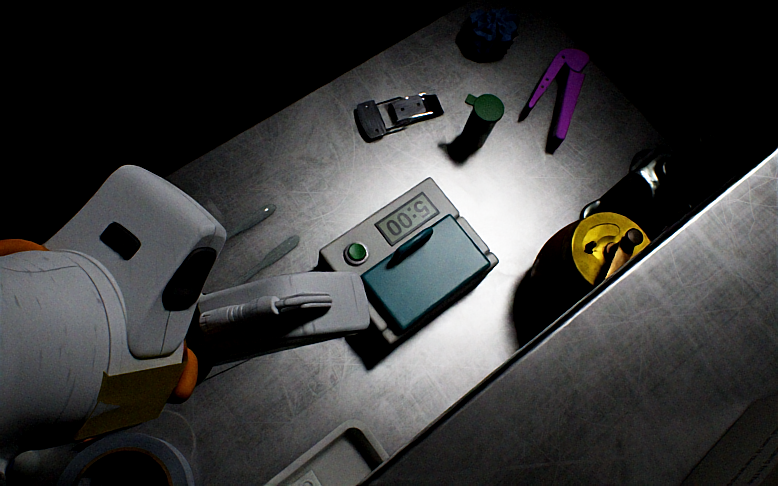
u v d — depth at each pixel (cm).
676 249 25.1
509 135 79.9
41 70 172.3
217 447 63.6
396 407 67.2
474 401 22.1
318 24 189.1
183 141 171.3
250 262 70.1
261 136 75.2
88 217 31.5
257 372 66.4
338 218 73.2
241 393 65.5
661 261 24.8
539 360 22.9
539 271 67.5
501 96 81.6
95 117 170.0
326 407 66.2
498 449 21.7
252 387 65.9
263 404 65.5
